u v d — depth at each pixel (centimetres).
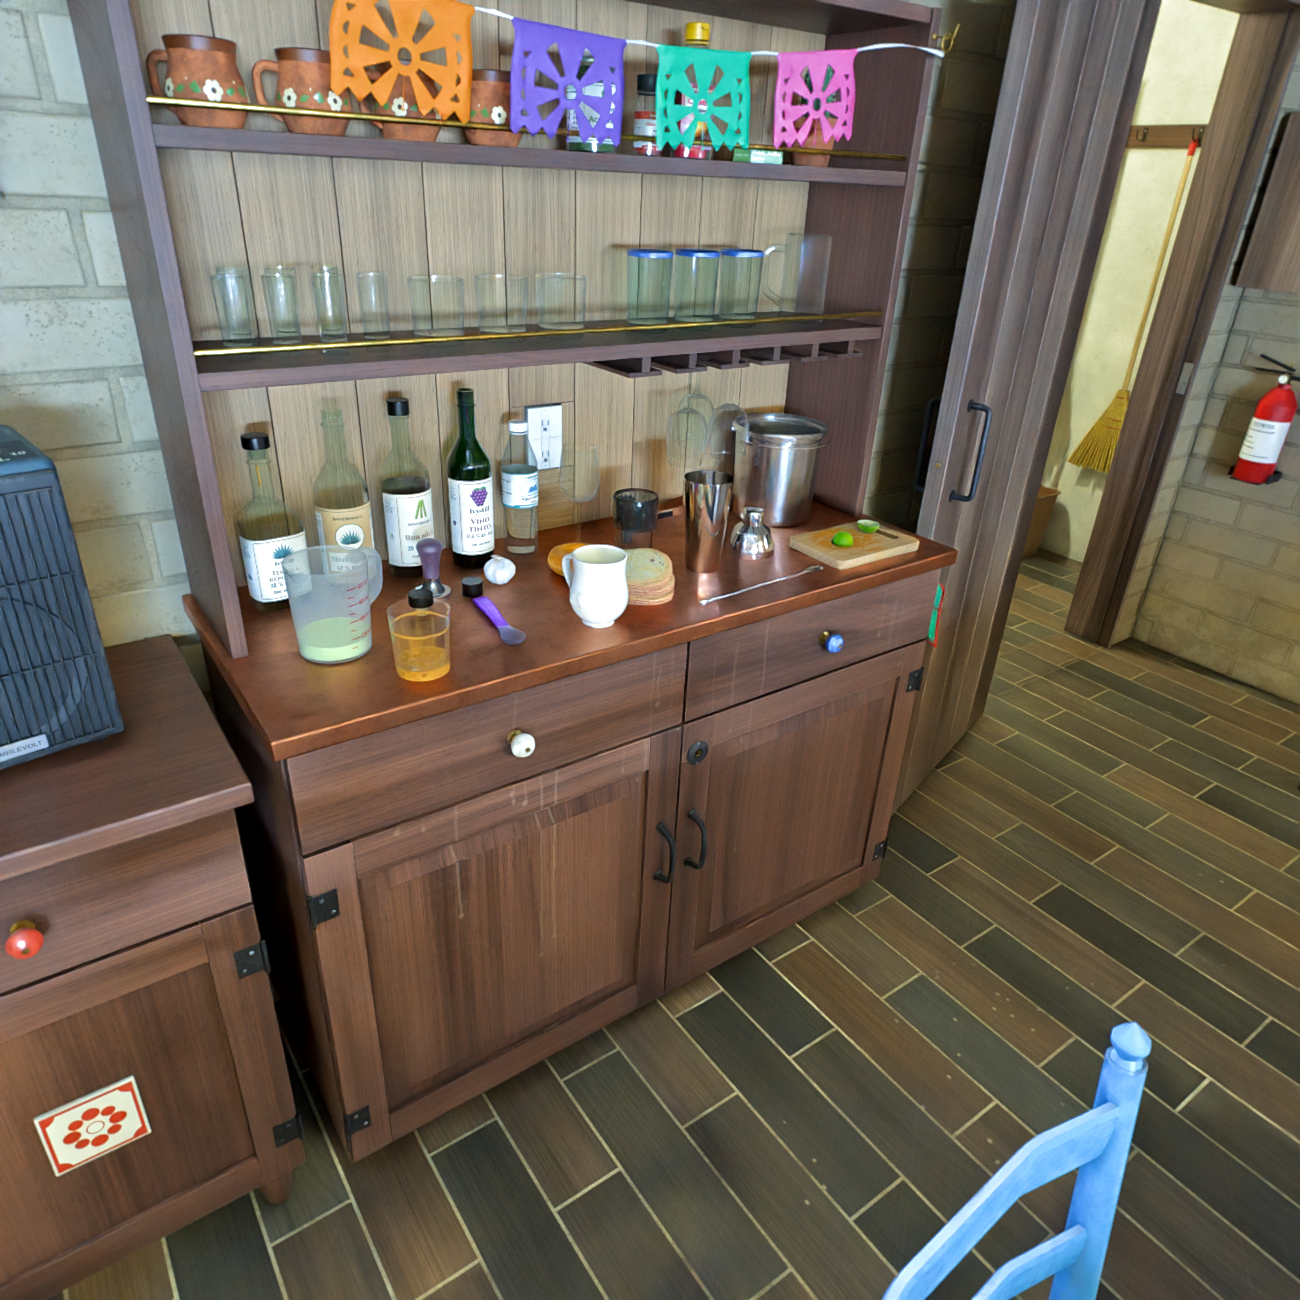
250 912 120.2
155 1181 130.0
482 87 123.8
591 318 164.0
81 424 126.7
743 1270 145.0
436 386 152.5
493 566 150.3
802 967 201.4
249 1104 133.3
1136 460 325.3
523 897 146.8
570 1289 141.4
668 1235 149.3
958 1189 158.2
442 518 162.7
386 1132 150.1
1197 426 322.0
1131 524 331.4
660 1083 174.1
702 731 156.0
